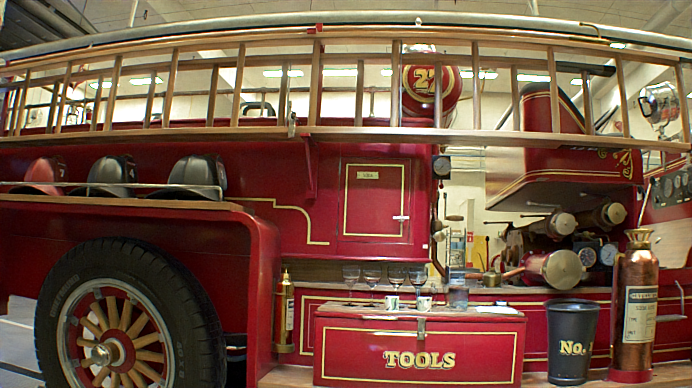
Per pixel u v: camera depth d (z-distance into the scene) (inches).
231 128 74.51
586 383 64.26
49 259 85.14
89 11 378.61
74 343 74.62
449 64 77.54
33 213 87.06
